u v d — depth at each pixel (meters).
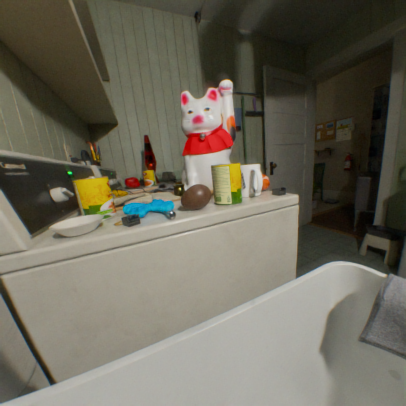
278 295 0.191
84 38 0.509
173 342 0.146
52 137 0.703
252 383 0.195
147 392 0.142
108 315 0.308
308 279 0.210
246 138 1.933
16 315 0.250
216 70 1.655
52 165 0.424
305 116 2.123
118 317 0.317
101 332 0.309
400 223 1.535
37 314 0.261
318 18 1.588
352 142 3.157
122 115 1.414
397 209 1.540
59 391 0.114
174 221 0.329
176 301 0.361
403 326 0.163
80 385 0.119
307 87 2.044
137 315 0.331
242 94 1.814
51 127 0.708
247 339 0.181
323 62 1.877
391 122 1.457
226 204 0.402
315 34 1.811
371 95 2.752
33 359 0.212
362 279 0.216
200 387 0.164
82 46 0.526
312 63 2.010
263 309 0.184
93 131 1.353
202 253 0.365
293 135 2.077
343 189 3.464
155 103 1.497
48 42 0.488
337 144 3.412
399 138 1.441
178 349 0.148
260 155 2.053
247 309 0.175
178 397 0.155
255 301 0.182
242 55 1.731
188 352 0.153
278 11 1.485
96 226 0.315
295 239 0.481
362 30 1.511
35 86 0.625
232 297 0.424
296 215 0.464
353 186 3.280
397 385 0.186
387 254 1.428
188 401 0.161
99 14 1.220
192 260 0.358
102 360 0.319
